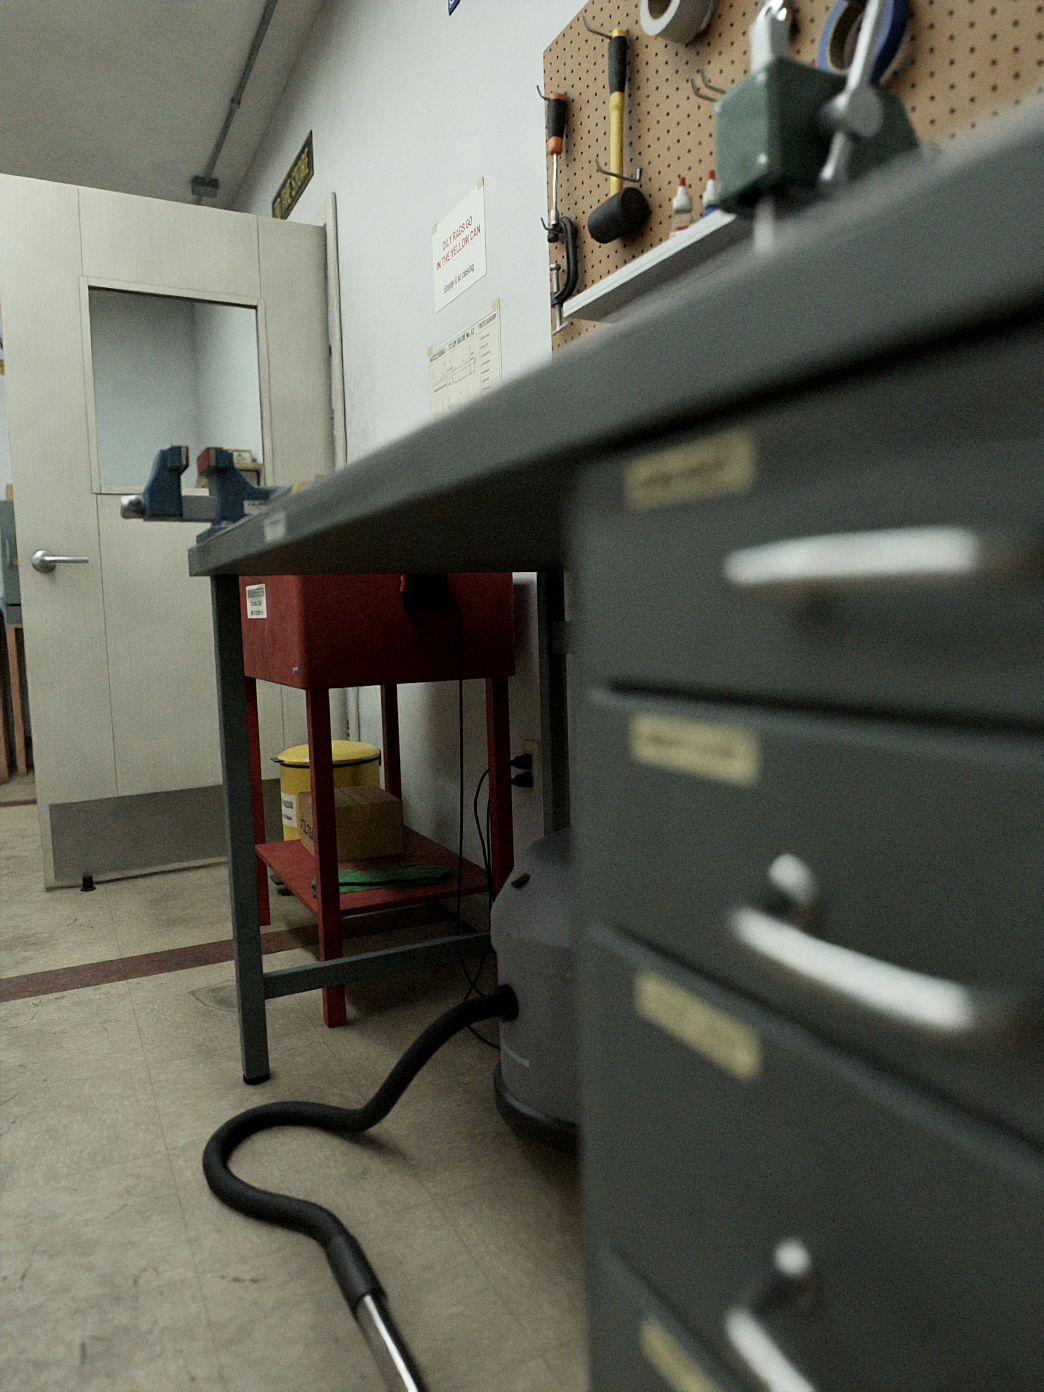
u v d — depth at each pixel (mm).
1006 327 252
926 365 267
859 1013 307
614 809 434
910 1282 294
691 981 392
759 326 309
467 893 1949
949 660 267
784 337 299
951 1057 275
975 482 255
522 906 1308
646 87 1457
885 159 814
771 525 328
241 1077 1609
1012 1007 223
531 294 1880
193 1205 1254
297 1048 1714
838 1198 321
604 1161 465
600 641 434
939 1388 286
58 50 3150
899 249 257
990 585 253
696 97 1353
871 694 293
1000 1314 265
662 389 358
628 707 417
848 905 308
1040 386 236
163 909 2569
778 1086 345
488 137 1998
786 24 782
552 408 434
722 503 350
